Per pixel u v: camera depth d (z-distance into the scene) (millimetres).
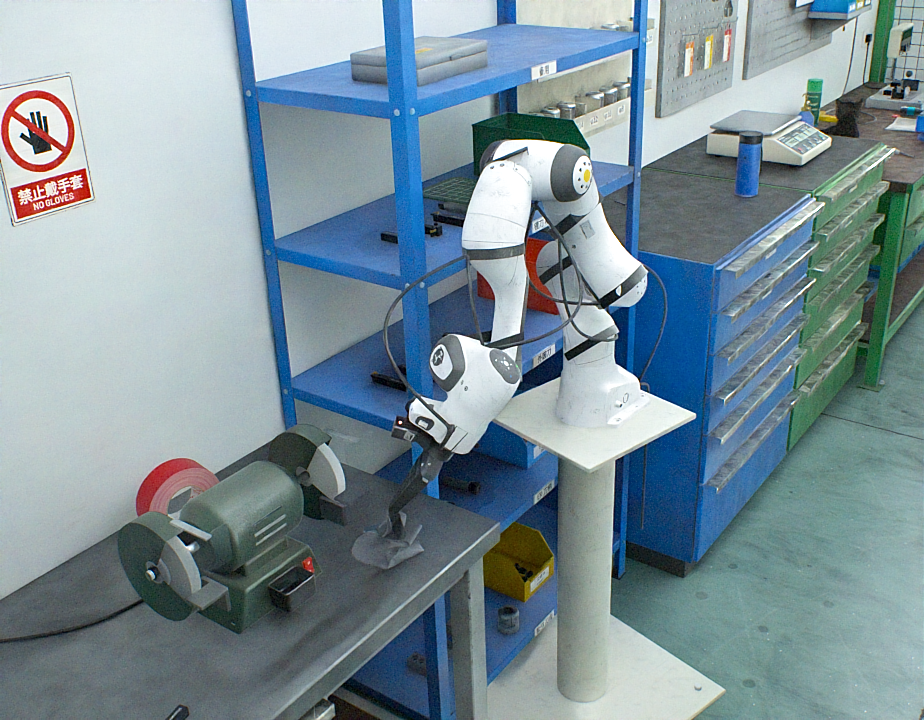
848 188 3250
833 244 3382
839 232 3407
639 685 2640
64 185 1713
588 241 2035
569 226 2004
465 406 1738
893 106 4736
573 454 2140
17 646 1673
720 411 2842
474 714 2104
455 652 2060
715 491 2969
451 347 1777
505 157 1866
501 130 2418
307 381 2243
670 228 2853
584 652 2520
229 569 1660
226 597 1587
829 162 3415
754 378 3023
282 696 1554
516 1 2647
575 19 2901
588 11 2949
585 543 2379
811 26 4454
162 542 1543
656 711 2558
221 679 1591
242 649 1651
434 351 1807
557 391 2397
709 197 3102
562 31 2455
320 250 2052
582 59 2198
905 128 4391
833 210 3290
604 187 2414
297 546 1771
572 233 2023
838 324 3540
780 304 3007
